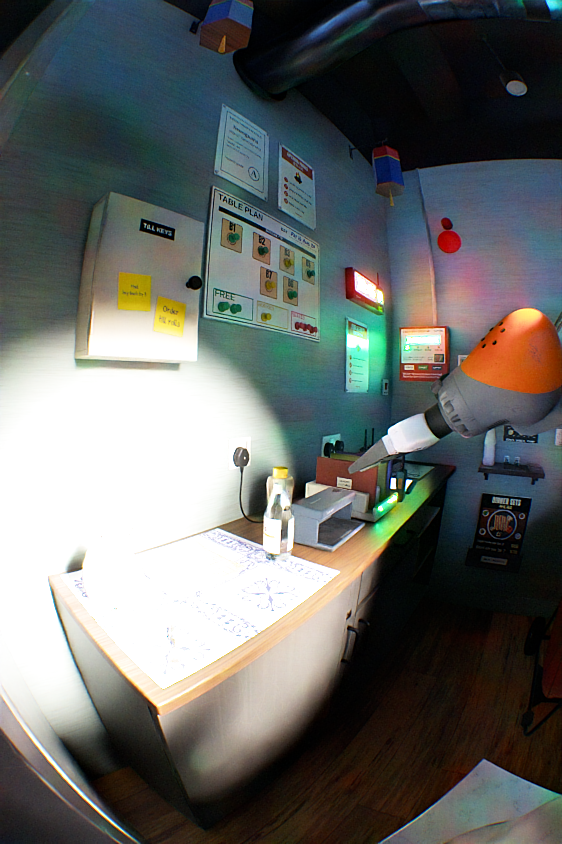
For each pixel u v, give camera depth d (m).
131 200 0.586
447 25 0.711
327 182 1.325
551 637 0.903
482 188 1.446
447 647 1.292
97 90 0.504
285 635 0.503
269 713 0.531
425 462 1.837
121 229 0.582
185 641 0.445
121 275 0.598
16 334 0.518
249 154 0.923
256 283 0.998
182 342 0.730
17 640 0.488
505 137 1.247
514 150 1.237
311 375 1.274
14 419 0.528
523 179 1.259
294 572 0.689
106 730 0.614
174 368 0.816
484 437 1.612
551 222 1.213
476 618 1.475
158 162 0.697
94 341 0.574
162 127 0.679
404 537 1.059
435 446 1.798
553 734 0.492
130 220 0.593
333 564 0.725
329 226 1.340
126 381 0.718
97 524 0.672
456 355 1.696
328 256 1.338
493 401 0.383
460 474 1.702
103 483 0.684
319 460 1.108
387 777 0.607
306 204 1.181
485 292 1.551
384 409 1.875
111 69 0.505
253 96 0.917
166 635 0.454
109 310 0.590
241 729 0.464
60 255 0.563
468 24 0.635
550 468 1.359
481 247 1.526
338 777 0.646
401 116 1.665
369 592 0.856
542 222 1.251
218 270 0.880
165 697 0.321
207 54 0.718
